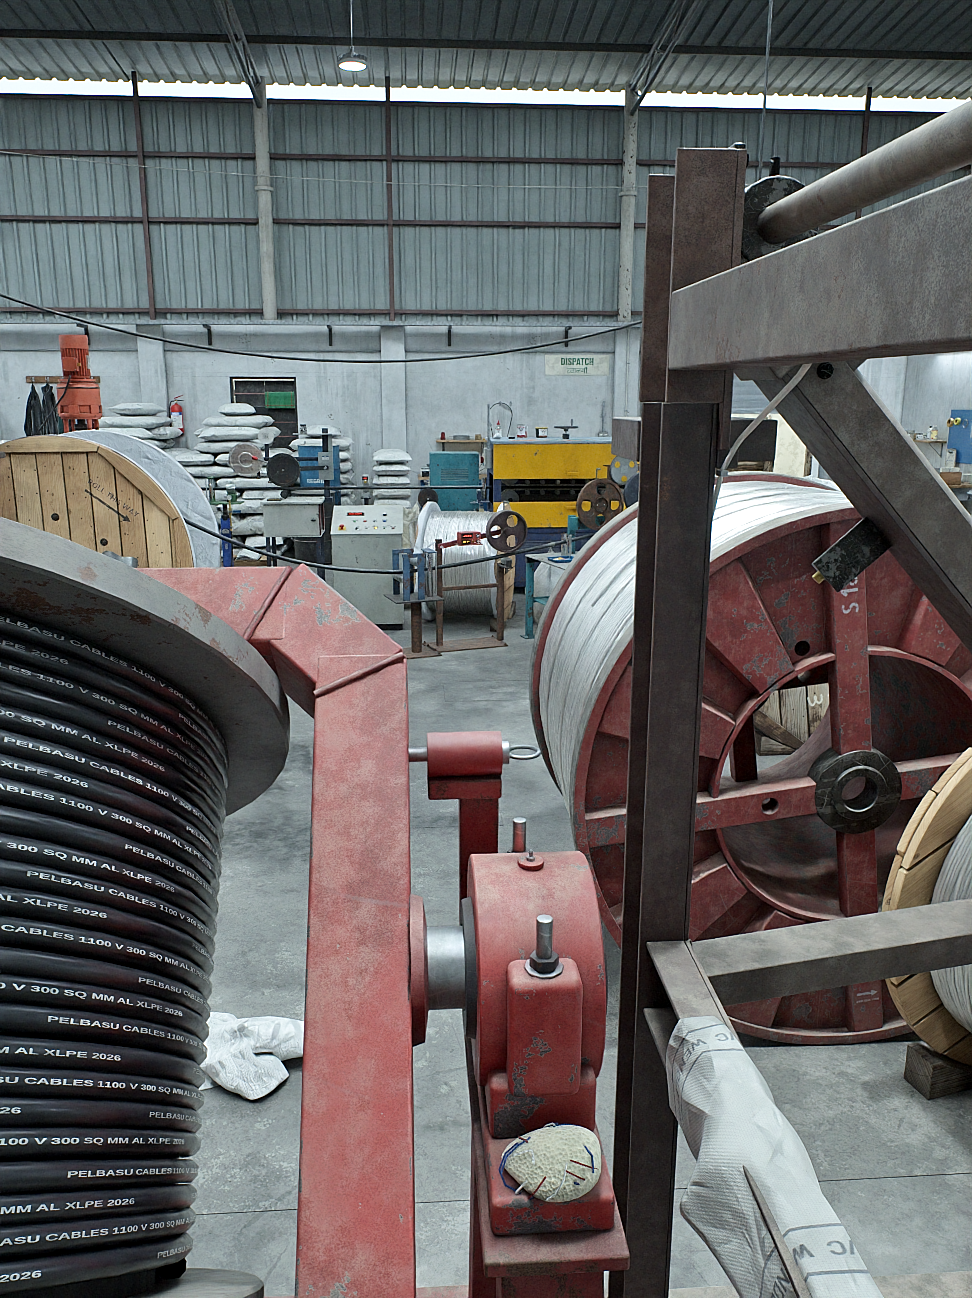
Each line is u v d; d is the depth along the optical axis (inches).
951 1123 104.87
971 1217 92.88
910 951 64.60
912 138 35.61
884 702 137.14
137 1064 40.09
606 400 523.69
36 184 489.73
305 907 149.02
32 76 484.29
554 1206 40.91
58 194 491.48
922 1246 89.71
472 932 46.25
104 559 41.46
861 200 40.76
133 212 495.78
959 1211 93.56
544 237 511.91
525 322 498.80
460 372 515.12
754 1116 43.74
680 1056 49.86
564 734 123.10
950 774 101.17
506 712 240.63
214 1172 98.22
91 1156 38.40
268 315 502.02
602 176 506.30
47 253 497.61
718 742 107.67
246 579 54.36
